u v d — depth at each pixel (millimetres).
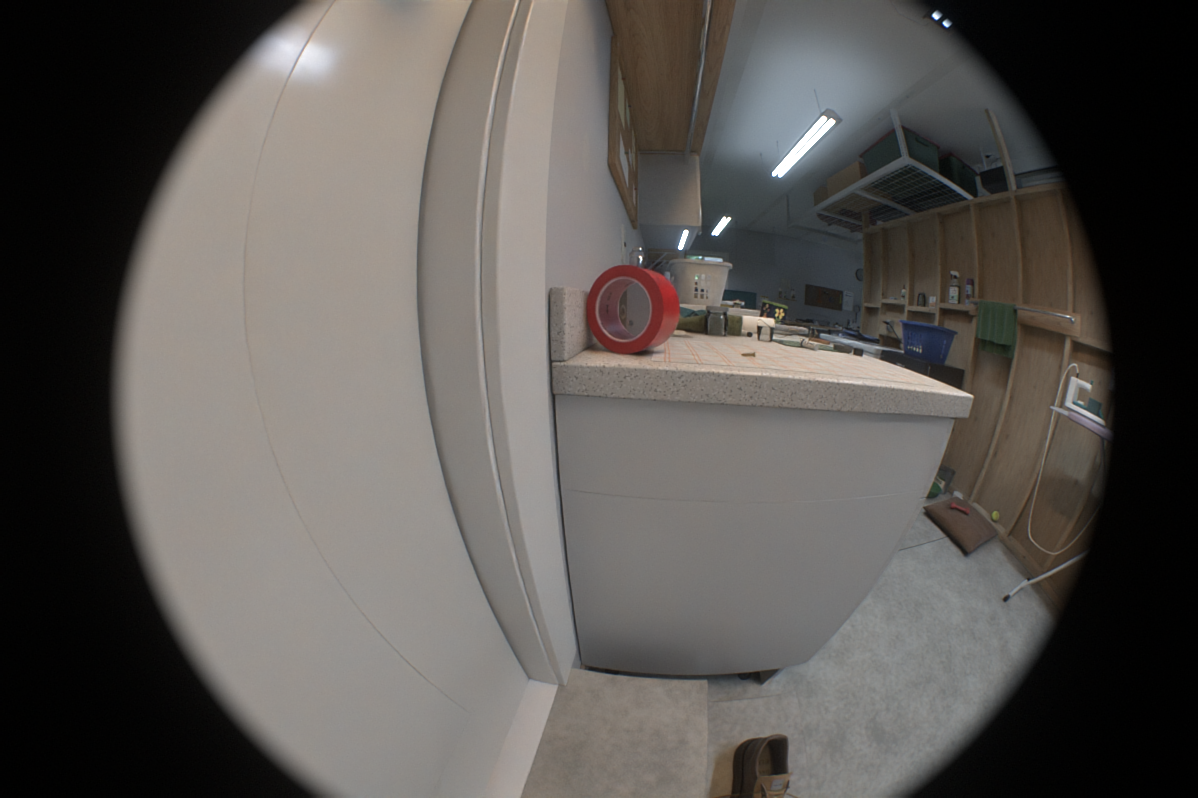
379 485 147
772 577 366
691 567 378
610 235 621
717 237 5305
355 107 70
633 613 431
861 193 1626
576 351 350
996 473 730
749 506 335
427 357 192
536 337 245
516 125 149
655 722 284
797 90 1070
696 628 427
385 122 96
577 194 353
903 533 311
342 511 115
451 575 212
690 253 5537
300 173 61
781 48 725
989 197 493
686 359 337
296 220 70
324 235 90
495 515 224
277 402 79
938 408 245
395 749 68
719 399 298
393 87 85
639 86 658
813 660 536
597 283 363
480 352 186
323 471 105
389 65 70
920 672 291
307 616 68
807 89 1017
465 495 224
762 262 5286
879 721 227
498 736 212
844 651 522
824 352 507
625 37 415
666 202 1313
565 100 247
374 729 65
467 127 137
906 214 1644
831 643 572
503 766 180
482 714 199
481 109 132
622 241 795
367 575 123
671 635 442
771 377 282
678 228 1410
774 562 356
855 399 270
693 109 688
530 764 193
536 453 259
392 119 99
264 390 71
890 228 1754
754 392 290
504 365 194
